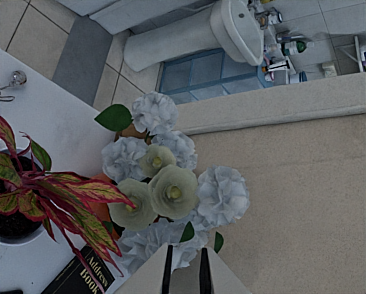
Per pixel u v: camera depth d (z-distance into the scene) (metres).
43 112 0.592
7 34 1.394
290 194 0.738
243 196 0.491
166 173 0.495
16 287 0.511
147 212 0.495
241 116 0.874
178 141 0.559
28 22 1.491
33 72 0.577
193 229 0.500
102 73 1.903
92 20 1.848
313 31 1.980
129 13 1.779
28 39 1.490
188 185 0.507
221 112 0.918
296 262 0.672
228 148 0.883
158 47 1.935
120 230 0.573
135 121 0.497
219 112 0.922
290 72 2.237
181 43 1.856
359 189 0.651
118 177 0.509
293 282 0.659
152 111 0.493
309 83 0.792
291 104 0.800
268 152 0.811
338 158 0.703
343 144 0.707
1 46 1.368
